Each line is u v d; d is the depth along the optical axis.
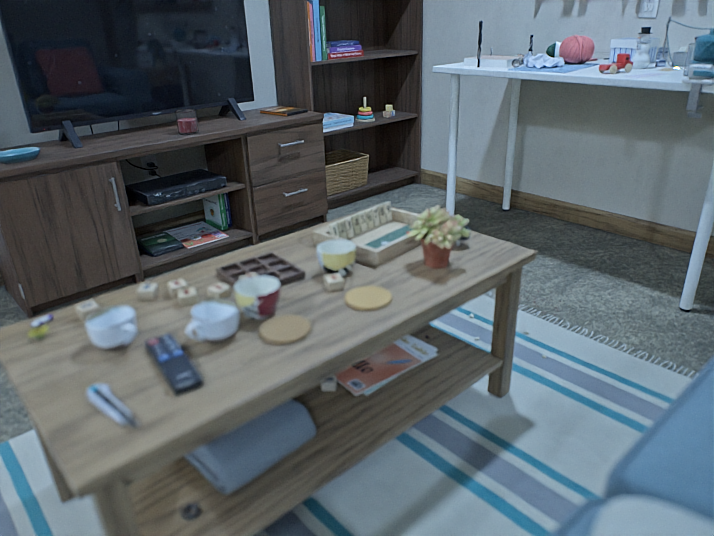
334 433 1.258
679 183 2.369
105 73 2.182
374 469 1.331
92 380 0.958
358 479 1.304
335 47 2.787
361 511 1.221
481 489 1.266
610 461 1.331
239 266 1.322
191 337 1.007
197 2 2.337
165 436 0.825
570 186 2.743
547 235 2.636
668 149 2.360
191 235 2.582
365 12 3.137
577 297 2.078
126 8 2.164
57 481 1.242
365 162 3.127
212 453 1.087
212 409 0.878
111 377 0.964
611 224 2.634
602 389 1.577
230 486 1.075
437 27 3.040
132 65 2.240
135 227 2.641
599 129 2.552
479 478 1.296
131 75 2.248
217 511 1.072
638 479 0.743
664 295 2.072
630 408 1.500
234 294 1.232
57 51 2.053
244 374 0.960
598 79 1.883
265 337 1.051
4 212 1.886
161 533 1.030
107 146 2.120
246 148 2.450
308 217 2.777
